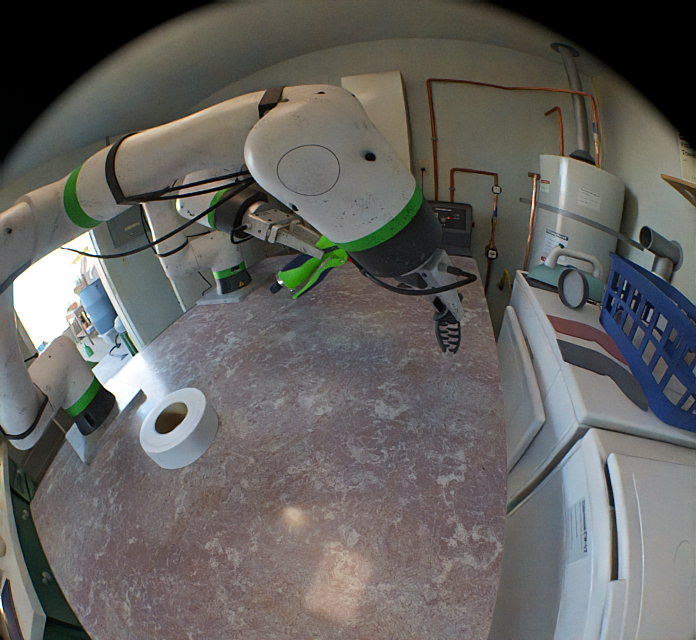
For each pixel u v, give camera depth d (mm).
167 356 670
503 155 894
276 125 93
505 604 364
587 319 488
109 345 3122
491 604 216
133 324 1645
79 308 2918
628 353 349
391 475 356
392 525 306
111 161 115
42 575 219
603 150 463
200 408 412
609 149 405
